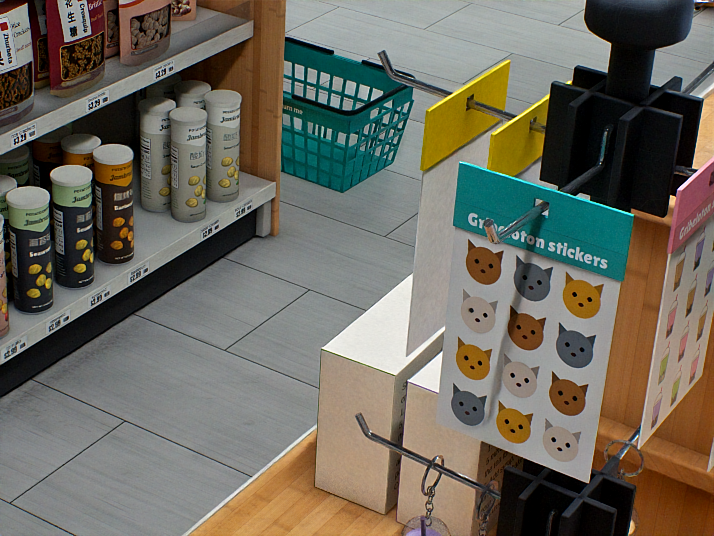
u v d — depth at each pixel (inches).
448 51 181.39
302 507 55.25
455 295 30.72
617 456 38.28
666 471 45.70
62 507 104.62
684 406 45.42
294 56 157.37
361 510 55.27
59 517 103.68
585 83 31.82
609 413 46.97
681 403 45.43
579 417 30.23
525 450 31.27
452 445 51.94
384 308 55.95
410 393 52.05
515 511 35.95
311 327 126.37
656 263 44.04
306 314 128.11
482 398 31.35
